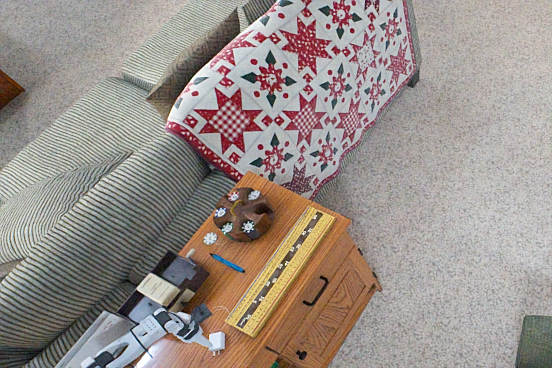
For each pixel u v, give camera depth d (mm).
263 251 1555
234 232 1503
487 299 2204
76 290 1422
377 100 2375
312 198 2188
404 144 2602
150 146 1556
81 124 2106
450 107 2709
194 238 1582
